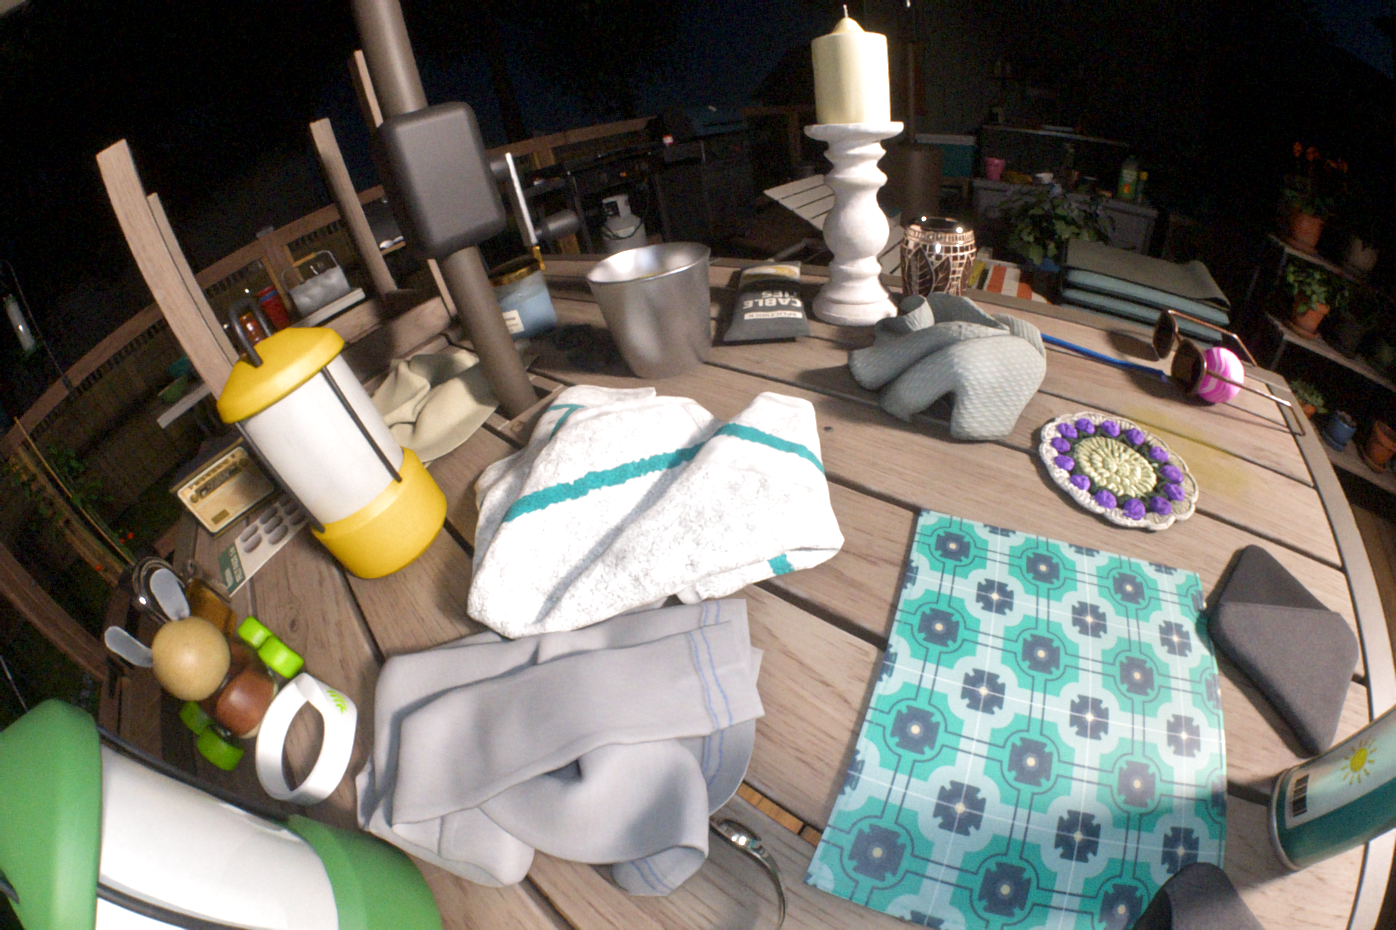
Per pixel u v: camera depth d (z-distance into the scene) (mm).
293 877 71
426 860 126
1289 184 883
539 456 255
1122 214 1774
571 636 199
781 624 210
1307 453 200
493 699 169
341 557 246
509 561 215
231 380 172
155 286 264
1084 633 169
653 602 224
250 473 350
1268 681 109
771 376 392
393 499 252
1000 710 154
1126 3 1829
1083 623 173
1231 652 129
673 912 119
